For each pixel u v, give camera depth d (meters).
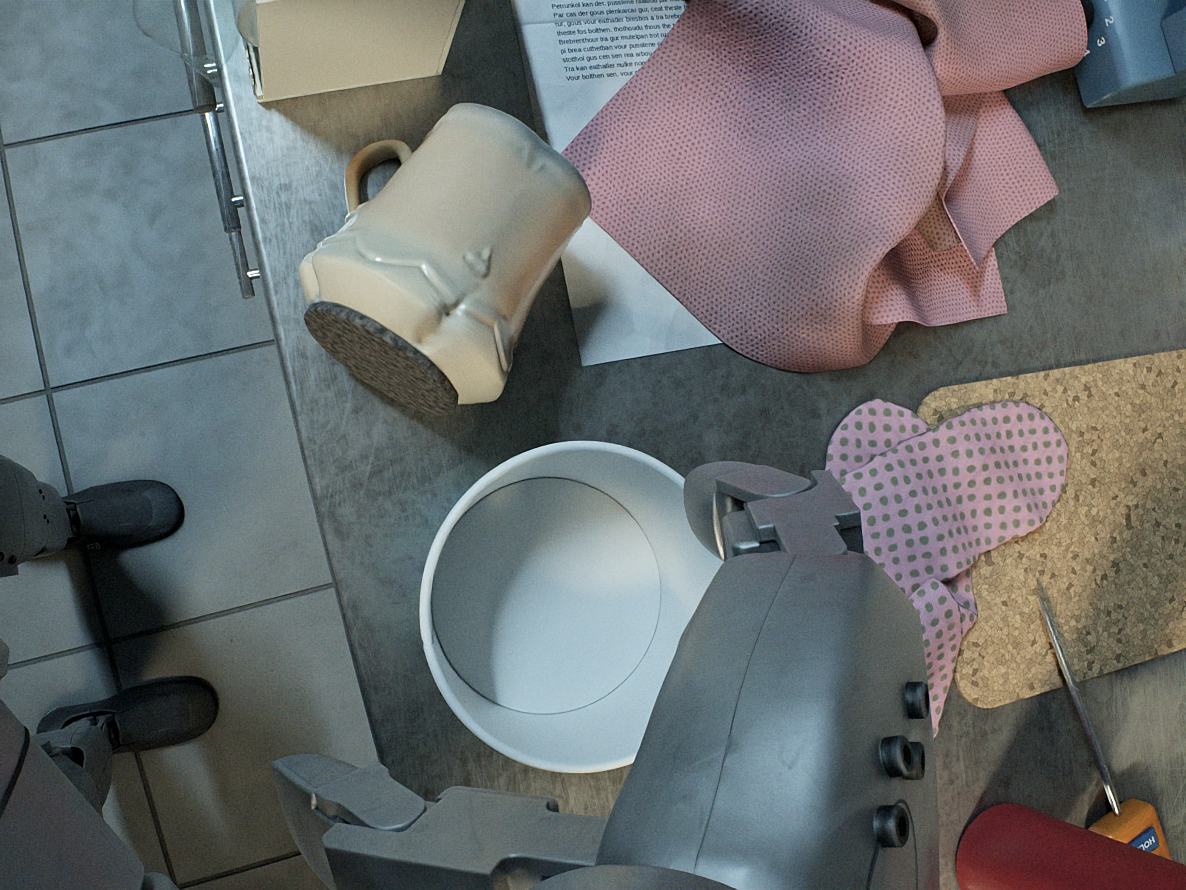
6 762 0.101
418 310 0.340
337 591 0.407
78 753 0.962
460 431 0.422
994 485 0.475
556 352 0.436
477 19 0.436
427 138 0.379
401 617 0.411
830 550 0.195
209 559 1.215
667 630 0.422
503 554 0.416
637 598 0.430
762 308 0.450
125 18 1.227
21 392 1.169
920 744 0.161
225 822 1.197
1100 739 0.497
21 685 1.146
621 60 0.452
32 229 1.183
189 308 1.228
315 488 0.406
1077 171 0.517
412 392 0.381
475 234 0.355
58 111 1.199
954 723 0.475
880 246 0.419
